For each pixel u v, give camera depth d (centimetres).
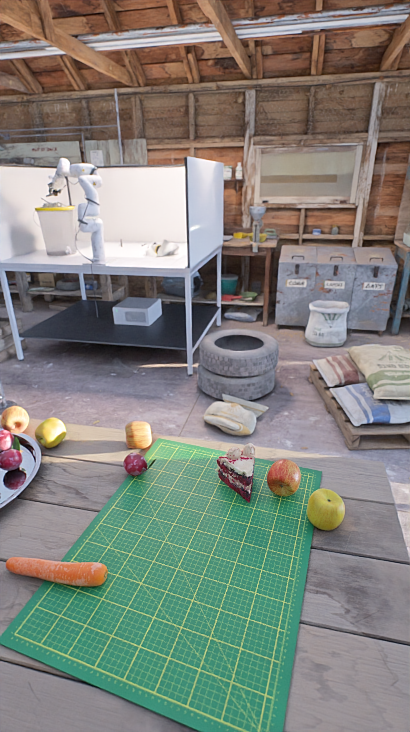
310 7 336.6
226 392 287.2
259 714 55.6
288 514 88.8
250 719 55.1
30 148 474.9
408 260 382.9
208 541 82.4
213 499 93.2
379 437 250.3
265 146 422.4
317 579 74.7
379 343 391.9
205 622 67.3
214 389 291.4
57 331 366.3
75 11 362.8
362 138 400.8
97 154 460.7
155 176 395.1
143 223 416.8
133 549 80.9
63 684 59.6
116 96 428.7
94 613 69.0
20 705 57.2
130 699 57.5
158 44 331.8
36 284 525.0
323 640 64.8
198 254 312.0
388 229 436.6
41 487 98.1
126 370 343.2
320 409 281.5
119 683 59.3
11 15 242.2
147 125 447.0
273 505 91.3
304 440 248.4
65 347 392.7
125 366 350.7
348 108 400.4
